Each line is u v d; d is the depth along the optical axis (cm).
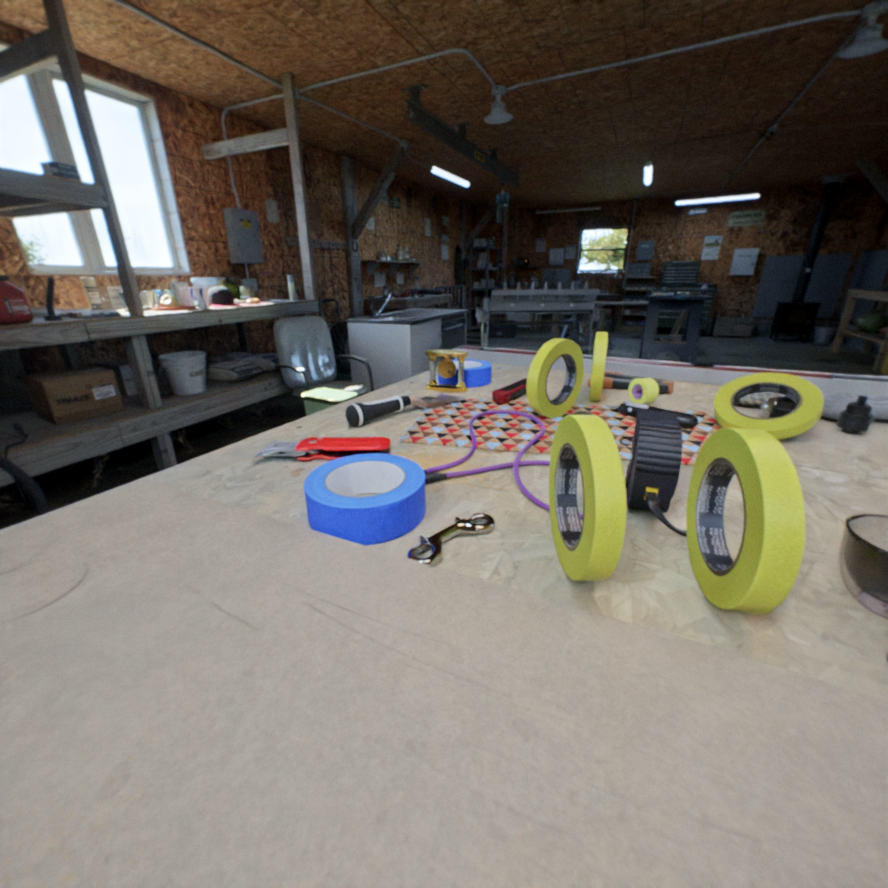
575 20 244.7
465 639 26.0
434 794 18.2
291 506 43.8
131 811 17.9
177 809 17.9
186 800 18.2
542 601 29.0
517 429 63.5
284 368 311.0
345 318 554.9
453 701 22.2
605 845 16.6
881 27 237.7
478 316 268.2
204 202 360.1
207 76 304.7
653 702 22.0
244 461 54.6
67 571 32.5
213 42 262.1
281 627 27.0
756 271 793.6
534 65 294.4
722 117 402.3
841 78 330.7
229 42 262.0
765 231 770.3
